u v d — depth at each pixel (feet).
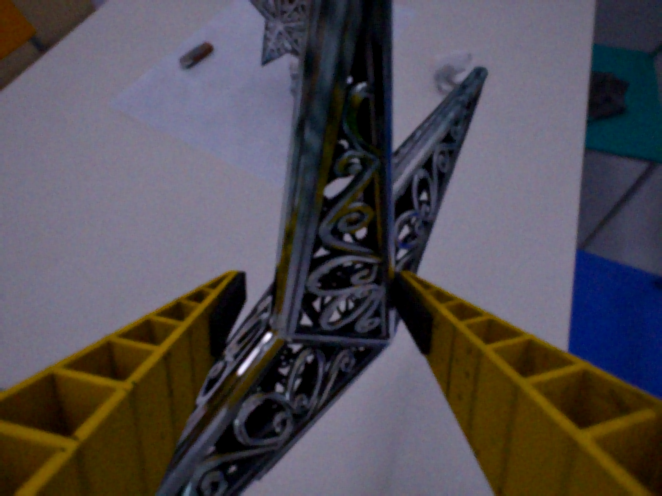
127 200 1.393
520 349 0.190
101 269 1.256
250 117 1.591
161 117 1.601
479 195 1.372
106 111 1.627
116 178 1.445
